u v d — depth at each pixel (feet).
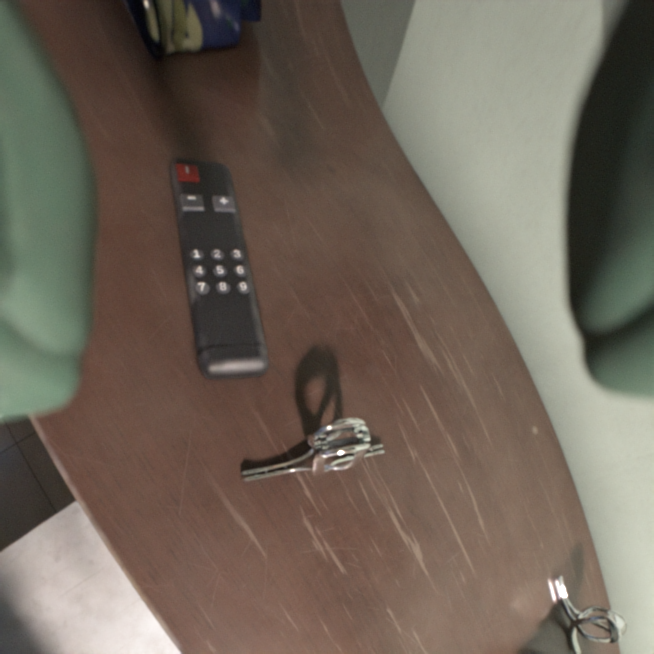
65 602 0.883
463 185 0.711
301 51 0.643
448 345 0.783
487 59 0.553
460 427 0.793
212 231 0.534
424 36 0.606
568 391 0.837
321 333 0.670
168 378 0.574
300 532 0.661
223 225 0.540
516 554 0.863
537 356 0.858
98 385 0.535
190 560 0.594
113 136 0.515
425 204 0.769
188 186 0.515
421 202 0.765
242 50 0.596
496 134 0.595
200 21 0.527
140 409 0.560
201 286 0.528
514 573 0.862
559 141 0.532
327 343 0.675
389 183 0.731
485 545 0.823
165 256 0.561
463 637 0.803
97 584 0.913
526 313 0.807
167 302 0.568
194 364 0.589
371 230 0.711
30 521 2.108
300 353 0.656
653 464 0.726
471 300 0.814
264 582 0.639
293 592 0.658
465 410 0.799
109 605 0.924
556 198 0.581
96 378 0.533
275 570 0.645
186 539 0.591
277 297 0.637
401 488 0.736
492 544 0.831
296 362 0.653
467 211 0.749
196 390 0.591
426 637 0.765
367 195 0.708
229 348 0.553
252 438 0.627
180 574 0.588
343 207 0.685
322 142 0.665
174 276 0.569
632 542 0.888
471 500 0.805
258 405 0.630
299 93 0.643
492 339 0.837
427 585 0.763
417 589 0.754
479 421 0.815
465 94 0.598
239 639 0.624
